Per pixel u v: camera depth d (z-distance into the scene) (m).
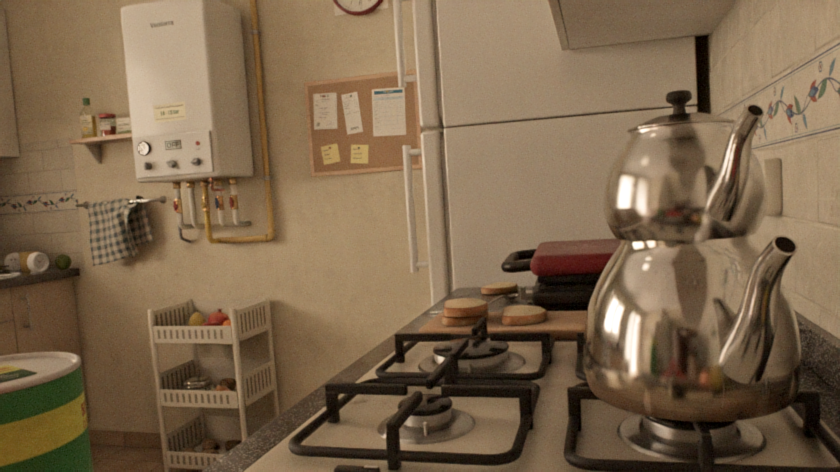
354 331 2.723
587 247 1.248
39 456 0.239
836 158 0.691
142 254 2.967
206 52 2.458
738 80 1.155
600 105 1.501
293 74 2.683
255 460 0.594
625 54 1.476
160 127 2.541
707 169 0.492
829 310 0.732
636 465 0.484
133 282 2.995
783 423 0.581
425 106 1.611
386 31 2.561
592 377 0.555
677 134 0.512
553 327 1.001
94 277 3.052
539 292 1.155
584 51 1.499
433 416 0.614
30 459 0.236
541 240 1.567
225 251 2.849
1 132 2.993
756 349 0.452
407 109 2.553
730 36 1.206
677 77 1.451
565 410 0.656
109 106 2.937
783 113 0.883
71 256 3.075
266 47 2.703
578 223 1.540
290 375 2.823
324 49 2.636
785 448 0.528
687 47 1.440
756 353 0.454
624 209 0.528
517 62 1.541
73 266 3.078
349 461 0.561
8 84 3.037
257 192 2.780
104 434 3.120
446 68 1.588
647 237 0.520
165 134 2.538
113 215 2.858
